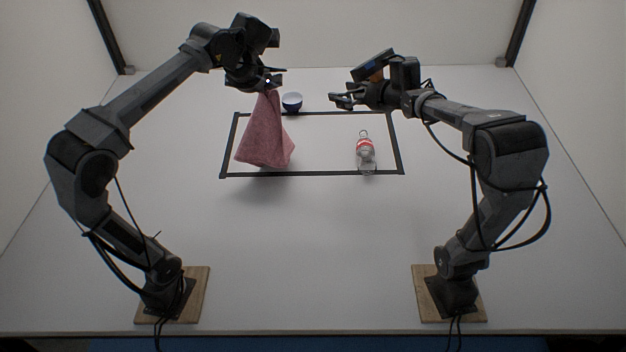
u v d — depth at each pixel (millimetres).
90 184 566
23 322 860
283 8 1386
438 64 1529
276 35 809
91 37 1368
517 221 1009
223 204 1074
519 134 554
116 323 852
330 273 921
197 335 878
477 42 1467
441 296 840
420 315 836
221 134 1278
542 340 1285
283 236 996
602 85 1022
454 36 1451
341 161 1177
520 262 928
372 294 882
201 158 1202
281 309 863
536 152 554
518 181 564
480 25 1423
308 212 1047
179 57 650
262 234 1002
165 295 804
